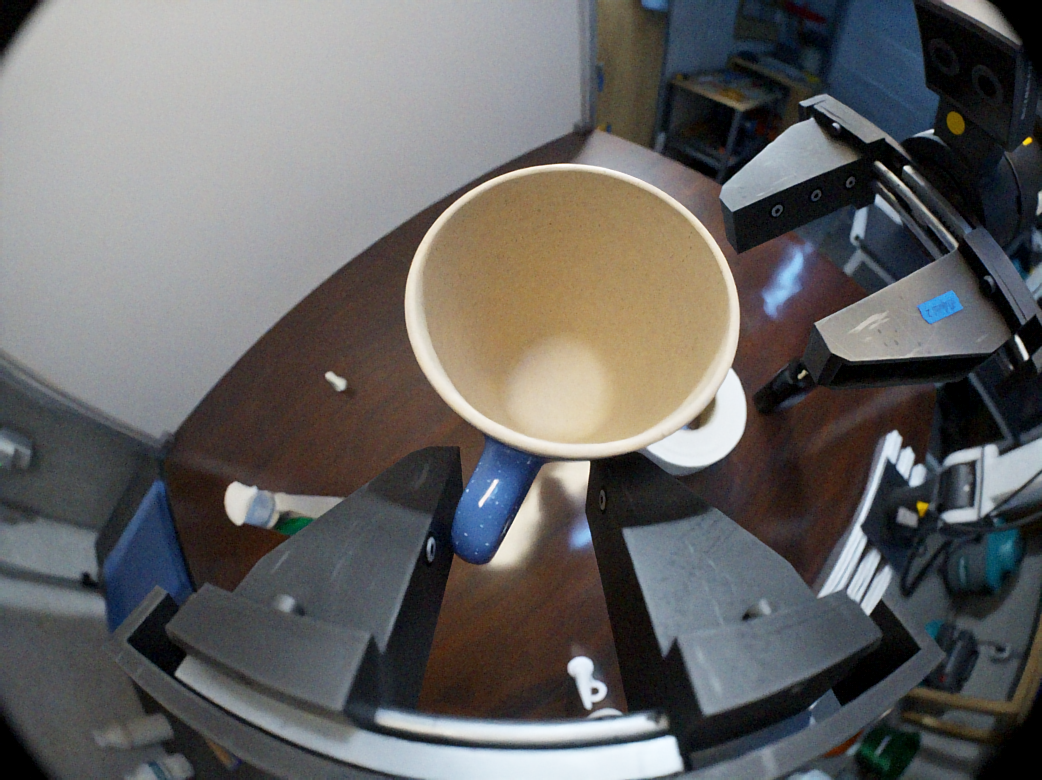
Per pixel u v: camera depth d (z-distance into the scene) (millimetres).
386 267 576
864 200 85
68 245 168
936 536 765
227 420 481
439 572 75
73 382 252
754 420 390
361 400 465
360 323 526
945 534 162
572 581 341
